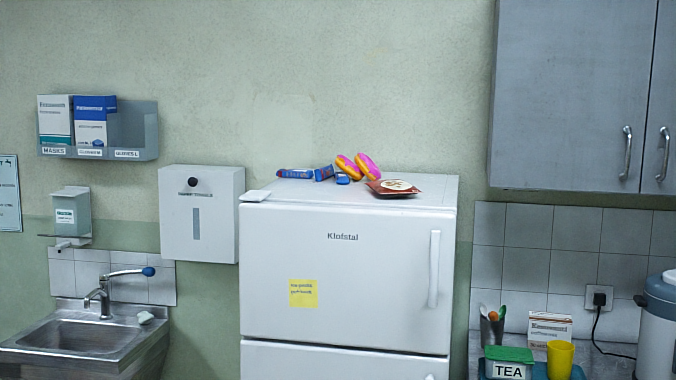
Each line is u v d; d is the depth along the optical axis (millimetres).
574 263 2178
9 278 2615
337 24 2197
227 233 2264
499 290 2241
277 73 2265
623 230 2130
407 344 1674
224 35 2277
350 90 2226
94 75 2396
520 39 1808
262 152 2324
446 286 1629
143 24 2327
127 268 2501
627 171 1774
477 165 2188
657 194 1810
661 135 1781
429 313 1649
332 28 2202
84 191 2452
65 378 2191
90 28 2368
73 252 2534
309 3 2203
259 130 2312
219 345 2487
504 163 1874
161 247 2321
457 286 2272
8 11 2418
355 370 1714
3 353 2219
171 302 2489
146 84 2363
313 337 1720
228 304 2451
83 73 2403
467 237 2236
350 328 1696
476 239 2226
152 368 2427
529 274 2212
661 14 1731
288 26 2229
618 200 2122
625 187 1822
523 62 1817
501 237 2209
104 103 2307
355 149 2258
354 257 1661
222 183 2236
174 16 2300
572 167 1840
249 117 2311
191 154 2376
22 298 2620
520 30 1804
